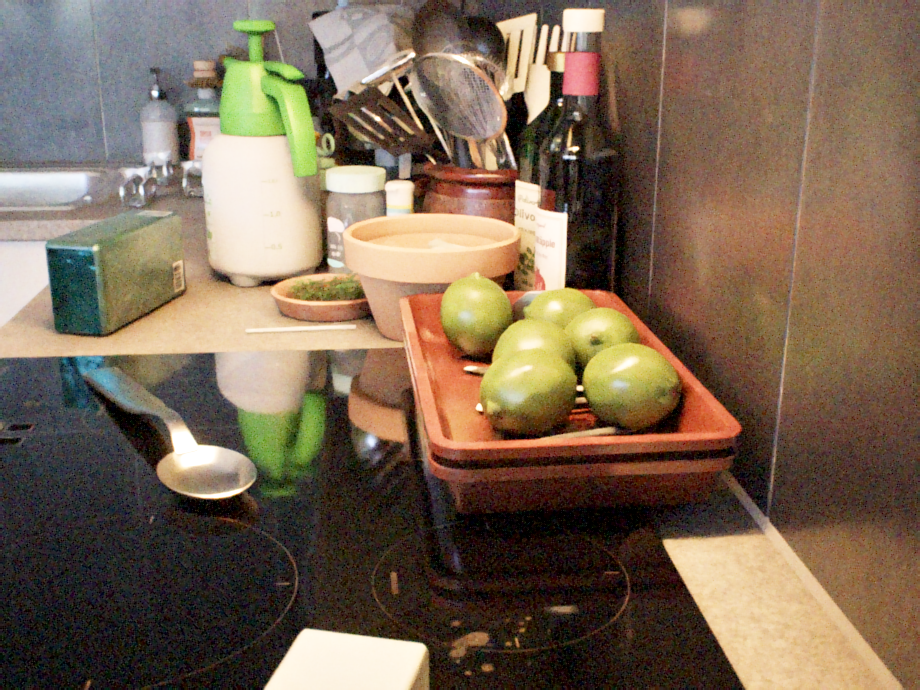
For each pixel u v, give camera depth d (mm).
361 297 1173
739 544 666
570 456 667
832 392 588
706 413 726
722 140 754
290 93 1169
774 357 669
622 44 1026
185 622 567
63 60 2131
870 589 550
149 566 623
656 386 745
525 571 620
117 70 2148
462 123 1148
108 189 1864
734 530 683
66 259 1039
